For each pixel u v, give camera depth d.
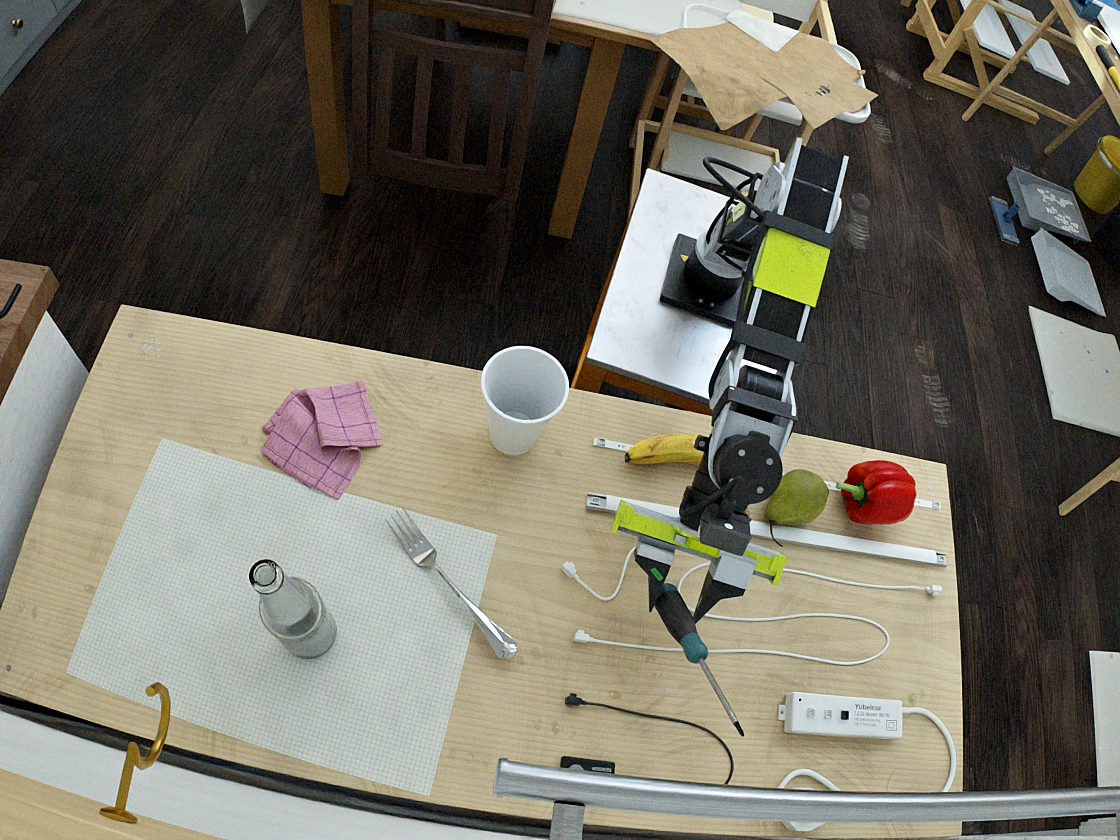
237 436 0.839
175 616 0.735
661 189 1.270
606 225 2.147
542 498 0.872
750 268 0.723
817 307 2.151
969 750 1.617
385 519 0.808
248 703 0.712
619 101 2.420
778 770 0.772
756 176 0.860
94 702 0.676
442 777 0.715
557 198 1.957
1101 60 1.936
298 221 1.972
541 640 0.798
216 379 0.866
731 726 0.787
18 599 0.703
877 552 0.903
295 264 1.907
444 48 1.412
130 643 0.712
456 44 1.416
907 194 2.490
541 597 0.819
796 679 0.823
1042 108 2.636
